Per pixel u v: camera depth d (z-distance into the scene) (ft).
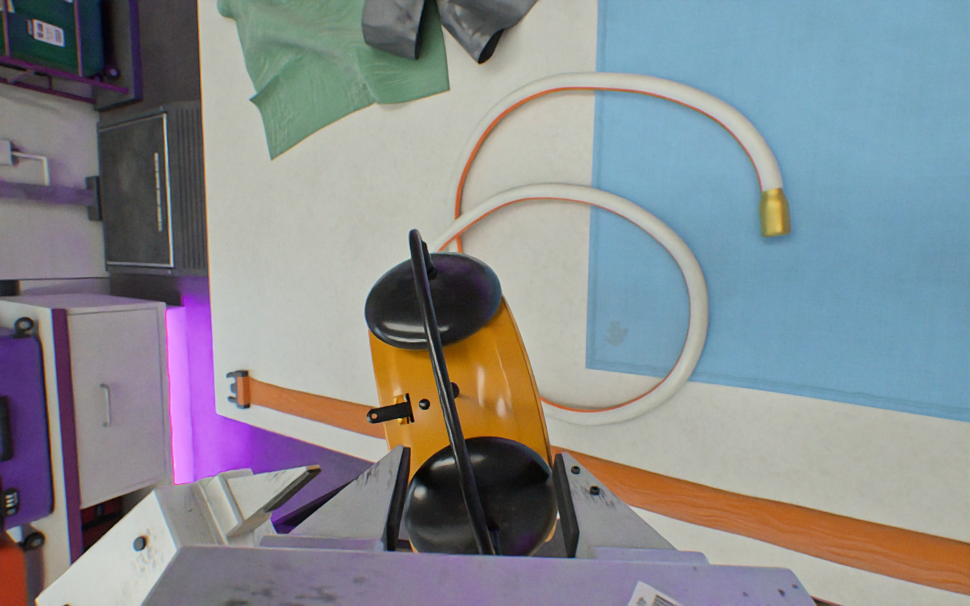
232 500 0.728
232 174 2.313
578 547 0.395
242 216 2.300
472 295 0.527
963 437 1.066
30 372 4.747
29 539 5.148
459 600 0.257
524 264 1.571
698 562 0.352
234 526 0.714
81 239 6.602
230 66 2.254
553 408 1.515
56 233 6.367
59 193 6.186
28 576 5.630
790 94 1.172
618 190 1.396
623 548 0.363
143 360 5.432
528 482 0.476
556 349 1.539
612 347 1.444
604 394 1.471
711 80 1.253
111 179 6.258
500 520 0.472
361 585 0.261
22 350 4.687
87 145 6.588
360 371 1.988
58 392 4.774
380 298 0.545
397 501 0.411
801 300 1.194
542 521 0.491
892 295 1.105
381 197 1.855
